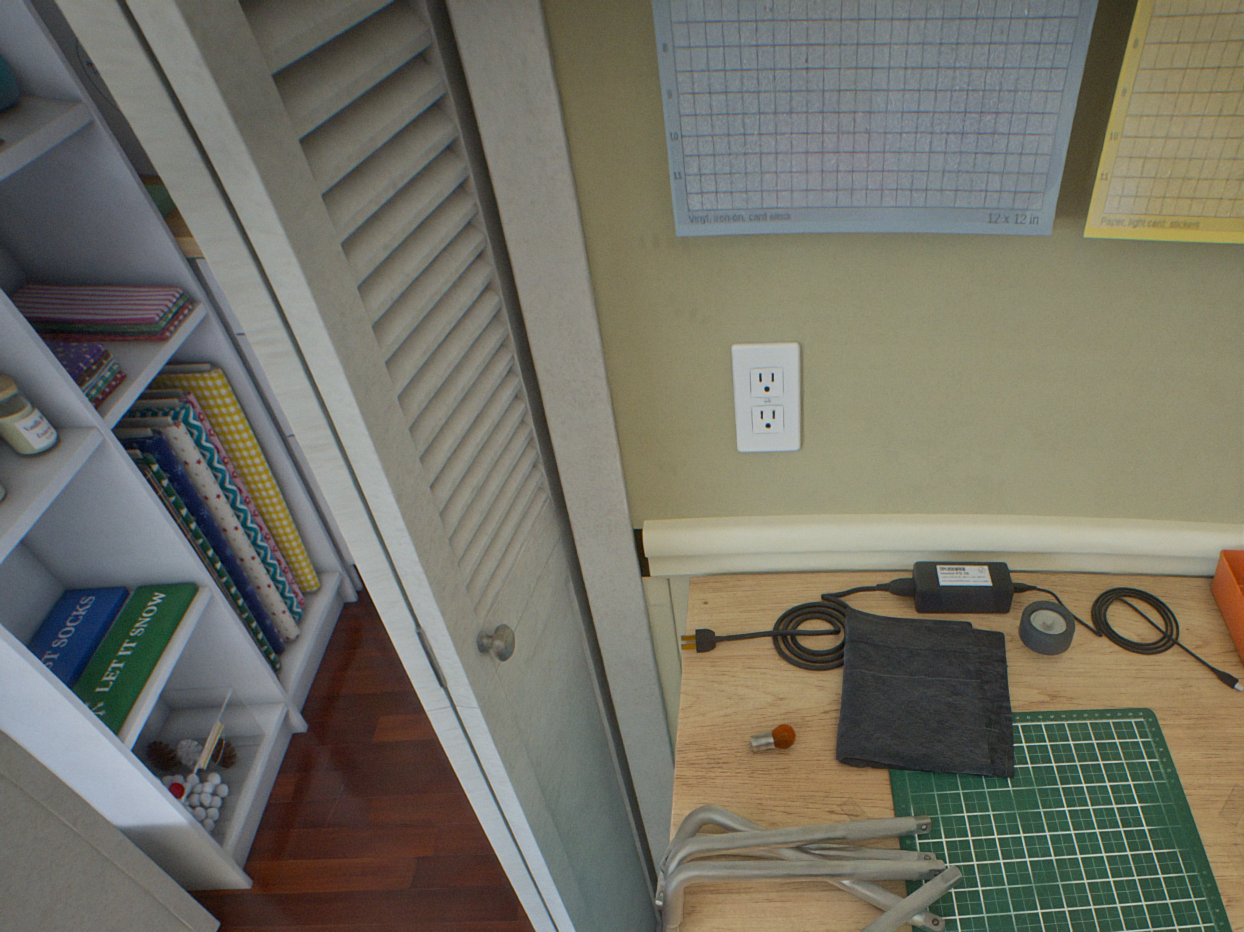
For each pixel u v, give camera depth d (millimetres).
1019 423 840
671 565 964
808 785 799
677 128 581
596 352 750
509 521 824
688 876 672
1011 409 827
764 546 931
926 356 780
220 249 464
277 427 1894
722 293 726
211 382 1710
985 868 749
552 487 900
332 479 594
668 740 1211
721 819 737
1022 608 928
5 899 1252
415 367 611
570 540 974
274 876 1813
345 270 511
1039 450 865
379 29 531
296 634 2035
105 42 399
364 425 559
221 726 1713
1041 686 867
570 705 1070
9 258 1550
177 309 1552
